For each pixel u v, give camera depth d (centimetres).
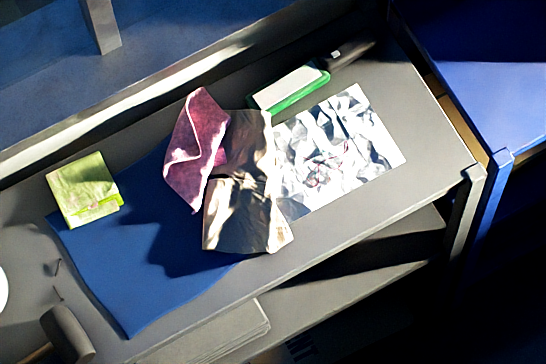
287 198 255.8
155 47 254.9
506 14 267.5
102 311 249.3
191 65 257.9
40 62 254.2
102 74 253.3
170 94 264.8
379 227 255.1
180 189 255.6
